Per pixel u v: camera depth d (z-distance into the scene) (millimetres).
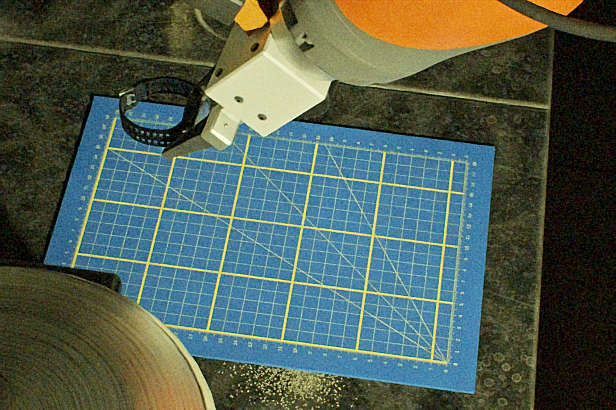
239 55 963
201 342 1097
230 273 1135
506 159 1219
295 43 930
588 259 2231
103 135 1212
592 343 2141
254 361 1089
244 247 1150
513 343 1111
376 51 879
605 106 2418
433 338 1107
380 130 1232
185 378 876
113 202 1171
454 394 1083
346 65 899
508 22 829
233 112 981
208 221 1164
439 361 1095
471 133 1234
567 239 2252
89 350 871
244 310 1115
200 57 1272
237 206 1174
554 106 2414
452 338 1108
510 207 1189
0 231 1153
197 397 869
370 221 1171
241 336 1101
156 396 861
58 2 1305
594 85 2445
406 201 1184
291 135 1220
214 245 1150
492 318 1124
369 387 1083
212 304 1117
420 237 1163
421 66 898
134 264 1136
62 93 1241
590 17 2540
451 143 1222
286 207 1175
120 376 863
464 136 1232
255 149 1210
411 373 1088
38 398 847
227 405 1069
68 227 1155
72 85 1247
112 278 969
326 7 876
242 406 1069
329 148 1214
